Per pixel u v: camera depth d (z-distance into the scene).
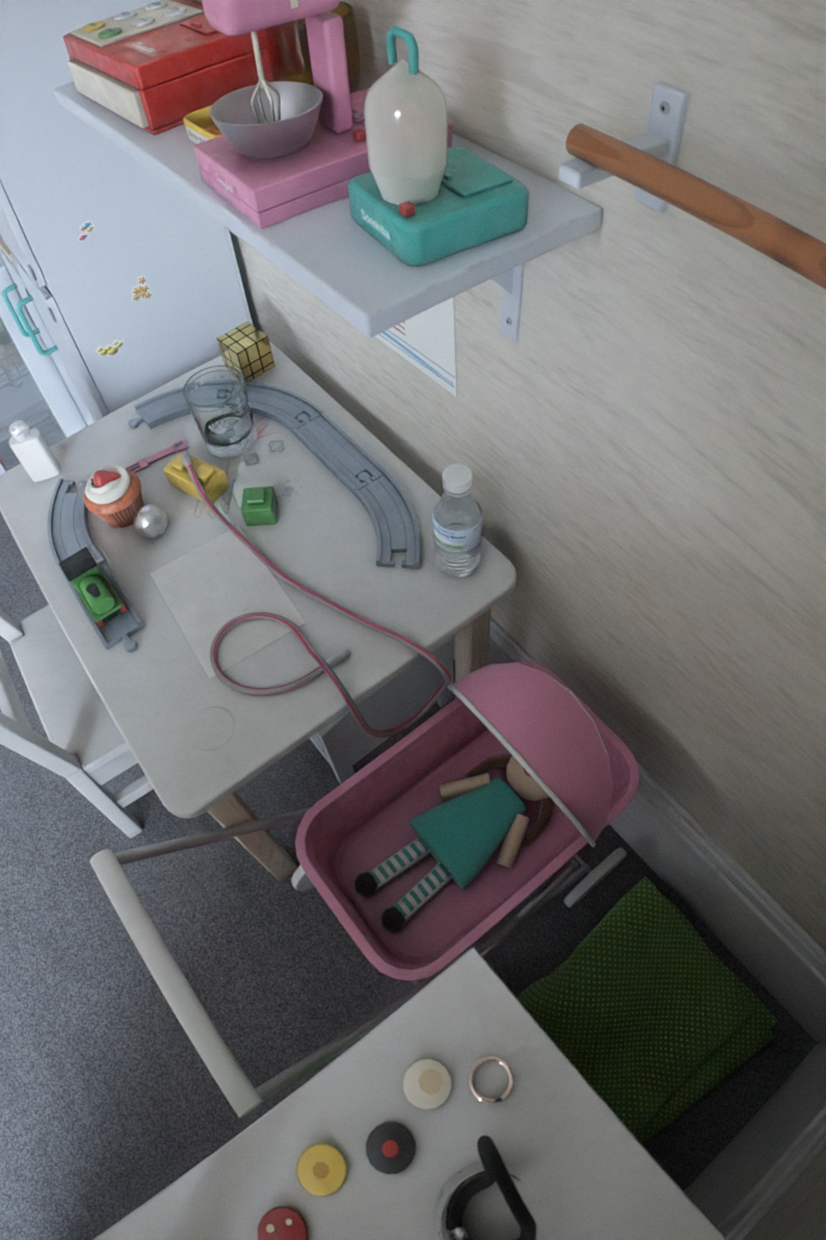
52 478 0.971
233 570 0.875
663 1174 0.299
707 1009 0.939
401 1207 0.295
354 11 0.575
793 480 0.507
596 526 0.750
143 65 0.549
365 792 0.862
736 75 0.366
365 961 1.049
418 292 0.446
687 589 0.683
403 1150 0.305
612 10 0.398
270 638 0.822
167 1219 0.291
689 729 0.822
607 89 0.438
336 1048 0.583
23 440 0.906
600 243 0.526
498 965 1.042
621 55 0.414
